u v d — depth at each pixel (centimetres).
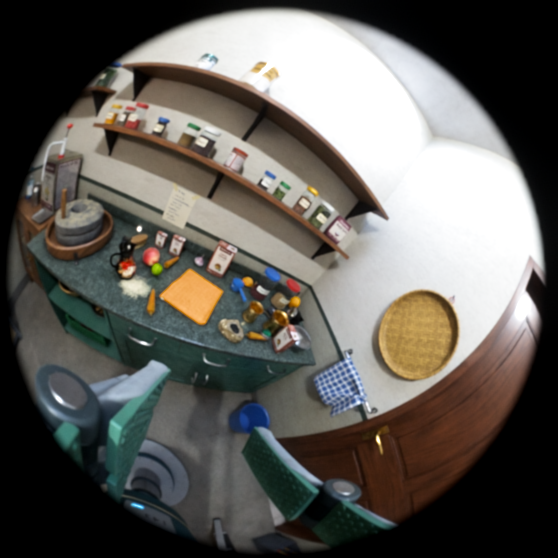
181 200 69.4
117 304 39.5
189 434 70.0
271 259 103.0
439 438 18.9
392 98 35.5
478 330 24.0
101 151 32.4
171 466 40.3
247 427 98.6
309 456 64.1
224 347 59.8
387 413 42.5
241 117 48.7
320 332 97.6
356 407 56.1
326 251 96.8
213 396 105.6
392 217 77.9
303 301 124.1
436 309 44.2
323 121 53.0
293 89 40.2
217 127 49.9
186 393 93.9
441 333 38.9
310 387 84.3
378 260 79.8
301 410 80.3
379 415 44.8
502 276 16.4
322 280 114.8
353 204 85.5
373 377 57.6
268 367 79.7
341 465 46.2
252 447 6.7
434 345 39.8
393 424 42.4
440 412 27.3
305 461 63.1
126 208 61.6
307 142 55.8
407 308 56.7
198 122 45.8
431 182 54.1
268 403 106.3
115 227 57.2
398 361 50.9
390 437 39.2
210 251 90.6
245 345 67.1
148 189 60.1
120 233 58.1
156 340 53.9
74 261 30.1
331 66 27.4
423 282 53.4
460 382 26.1
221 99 40.0
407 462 22.5
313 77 34.4
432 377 35.0
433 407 31.4
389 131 53.1
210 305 69.3
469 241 33.8
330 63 25.7
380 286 73.8
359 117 49.8
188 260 82.3
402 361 49.3
